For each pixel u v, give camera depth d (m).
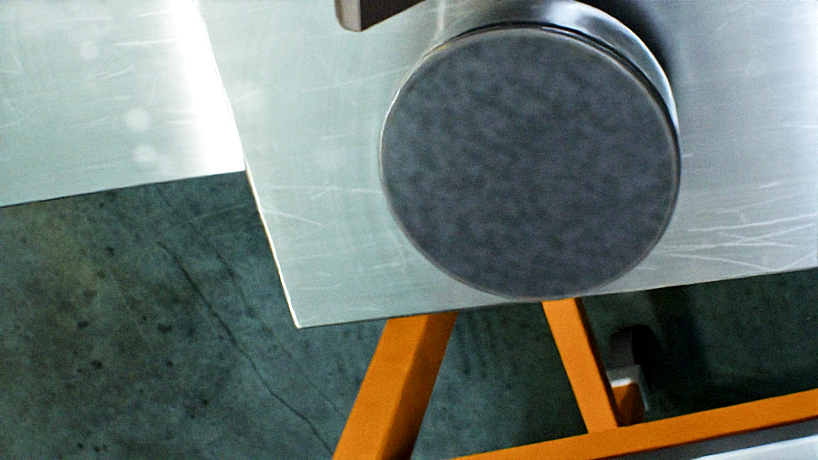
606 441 0.786
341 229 0.643
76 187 0.872
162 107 0.838
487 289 0.564
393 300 0.654
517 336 1.601
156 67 0.827
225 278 1.632
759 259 0.614
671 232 0.616
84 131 0.854
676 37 0.578
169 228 1.616
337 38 0.603
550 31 0.514
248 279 1.628
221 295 1.643
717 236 0.613
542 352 1.604
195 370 1.696
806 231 0.605
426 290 0.649
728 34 0.573
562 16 0.531
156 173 0.858
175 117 0.839
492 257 0.558
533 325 1.591
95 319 1.689
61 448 1.787
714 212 0.608
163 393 1.719
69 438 1.777
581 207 0.542
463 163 0.542
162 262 1.637
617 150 0.530
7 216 1.647
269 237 0.651
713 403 1.597
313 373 1.669
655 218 0.539
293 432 1.711
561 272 0.556
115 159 0.858
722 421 0.765
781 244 0.610
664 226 0.540
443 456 1.690
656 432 0.777
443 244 0.559
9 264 1.676
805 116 0.583
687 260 0.620
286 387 1.684
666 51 0.581
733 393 1.587
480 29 0.524
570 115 0.527
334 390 1.674
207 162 0.849
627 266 0.550
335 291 0.657
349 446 0.865
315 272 0.655
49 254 1.660
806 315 1.529
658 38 0.579
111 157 0.858
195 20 0.810
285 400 1.693
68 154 0.863
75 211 1.627
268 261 1.613
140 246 1.633
